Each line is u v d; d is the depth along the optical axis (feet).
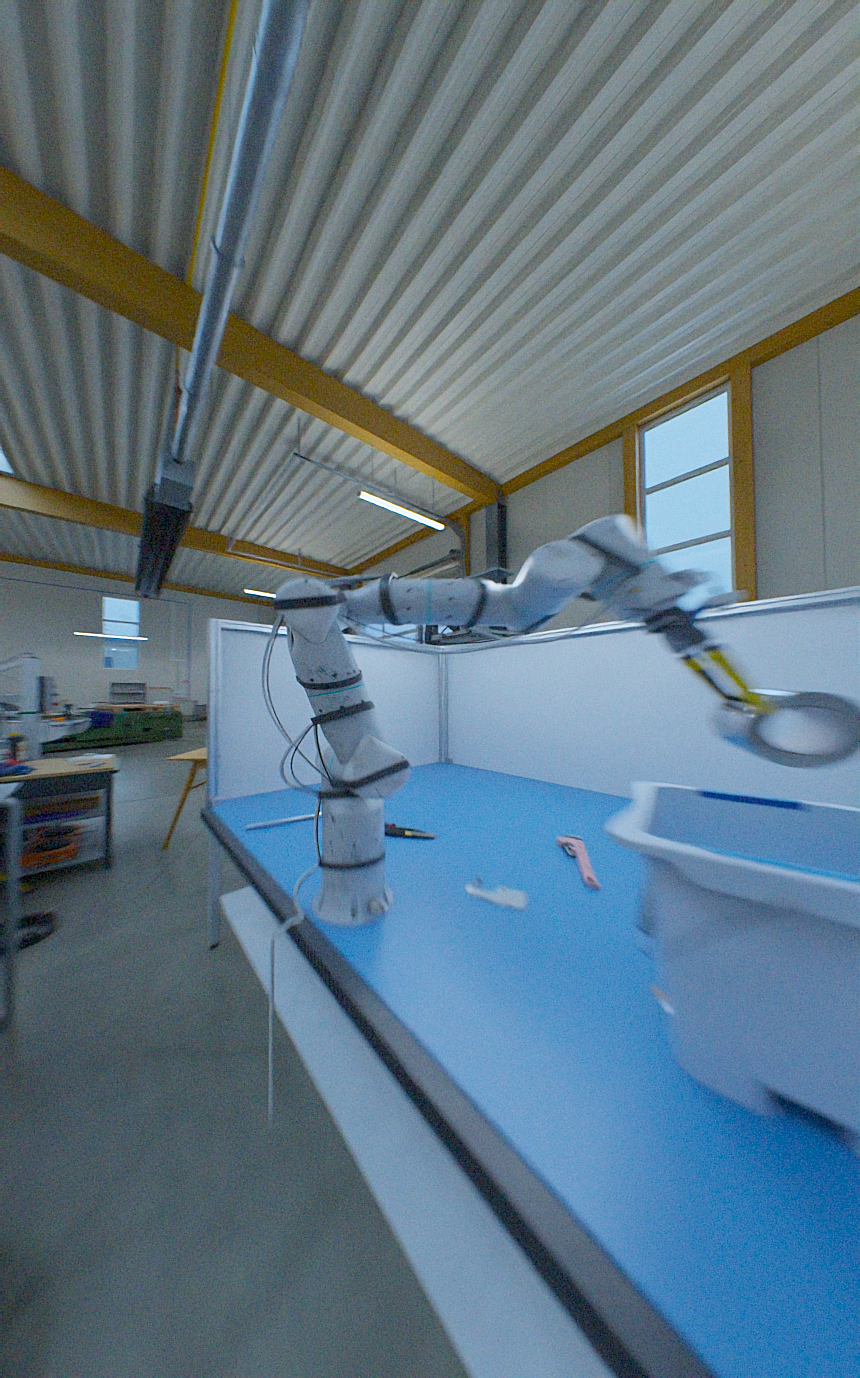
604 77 7.483
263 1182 2.260
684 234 10.004
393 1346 1.690
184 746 21.399
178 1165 2.342
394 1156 1.956
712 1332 0.749
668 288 11.183
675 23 6.955
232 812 4.069
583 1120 1.123
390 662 6.348
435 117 8.123
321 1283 1.872
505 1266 1.579
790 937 1.073
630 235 10.118
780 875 1.029
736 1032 1.161
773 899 1.036
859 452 11.276
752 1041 1.138
